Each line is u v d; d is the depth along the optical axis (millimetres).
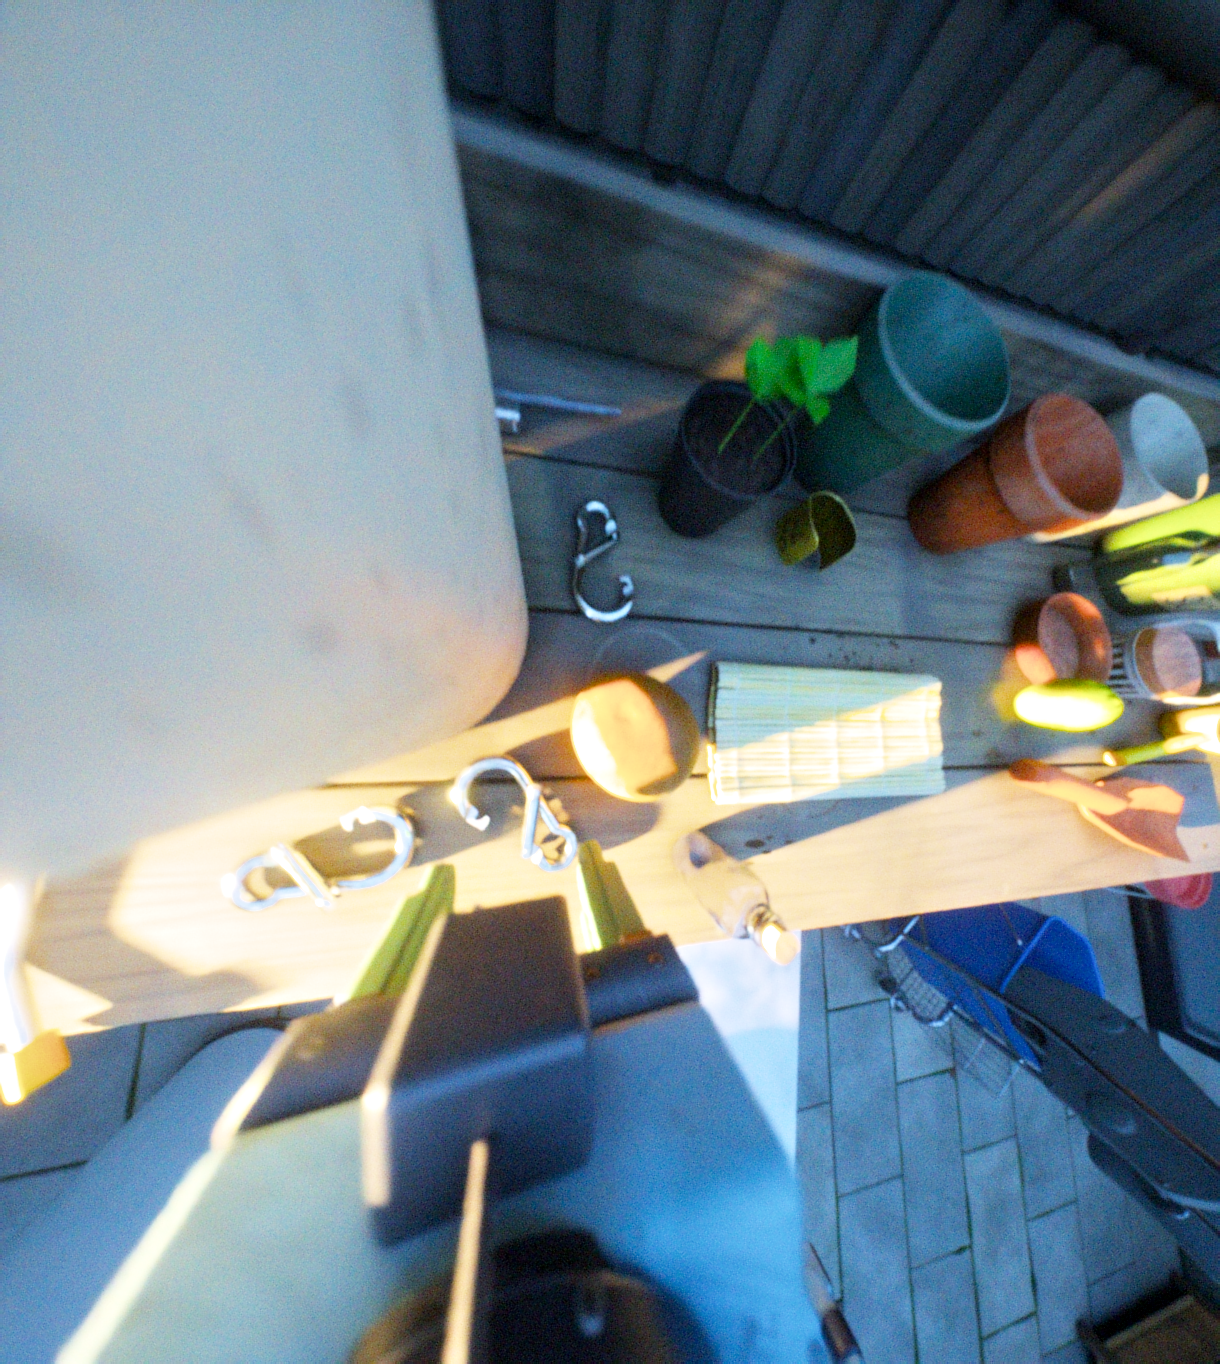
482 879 222
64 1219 518
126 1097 778
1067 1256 1259
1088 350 282
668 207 203
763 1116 54
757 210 343
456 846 221
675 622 274
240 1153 50
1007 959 872
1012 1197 1238
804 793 267
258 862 189
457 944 65
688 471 215
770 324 262
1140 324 432
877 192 326
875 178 317
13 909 169
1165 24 238
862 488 332
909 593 329
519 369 268
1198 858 377
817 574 308
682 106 281
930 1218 1160
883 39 254
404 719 87
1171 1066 645
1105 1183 1331
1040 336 270
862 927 1227
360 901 207
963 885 304
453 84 276
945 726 321
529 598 250
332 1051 65
